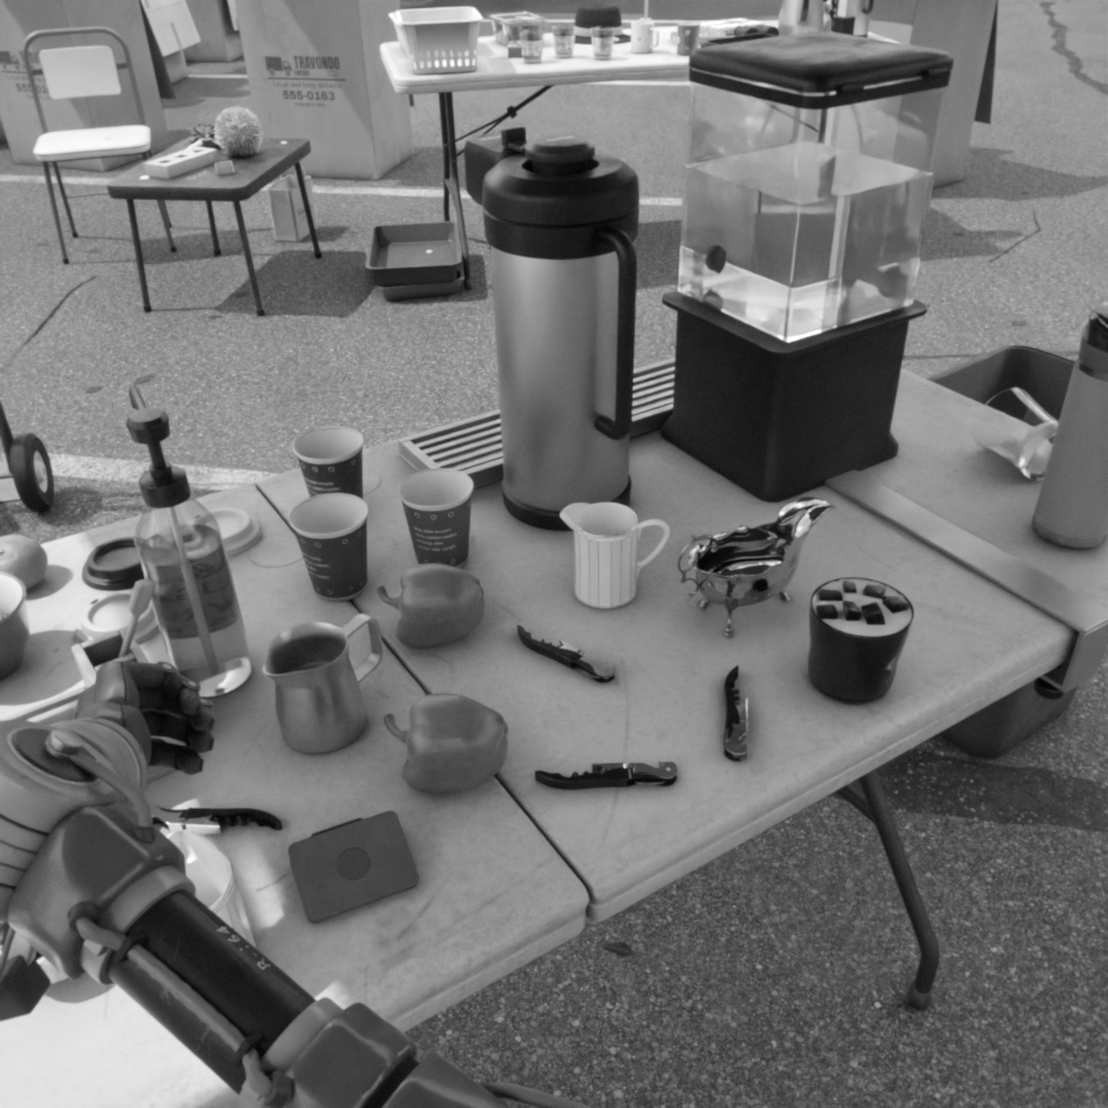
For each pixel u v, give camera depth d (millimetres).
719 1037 1511
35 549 1148
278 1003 452
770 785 898
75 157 4099
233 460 2943
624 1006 1554
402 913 799
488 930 785
